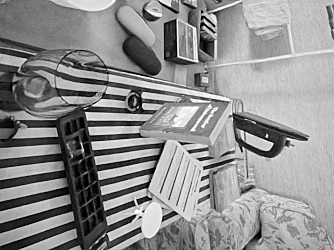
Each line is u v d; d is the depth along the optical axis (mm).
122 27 625
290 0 1987
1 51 346
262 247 1297
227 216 1182
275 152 861
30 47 433
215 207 689
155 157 555
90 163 408
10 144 333
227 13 2421
